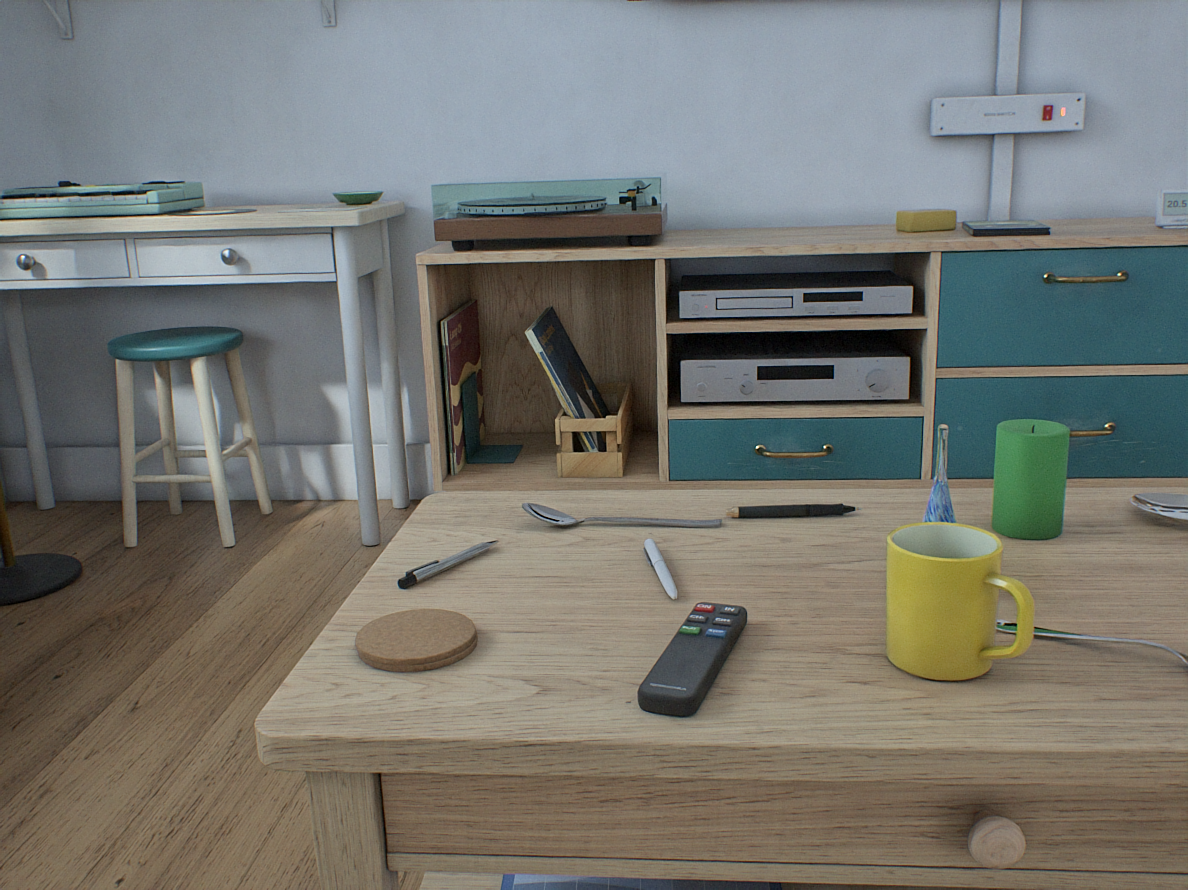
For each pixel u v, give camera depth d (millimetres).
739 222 2486
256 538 2480
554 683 840
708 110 2430
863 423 2147
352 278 2257
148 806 1475
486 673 859
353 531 2503
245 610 2093
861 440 2156
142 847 1388
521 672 859
